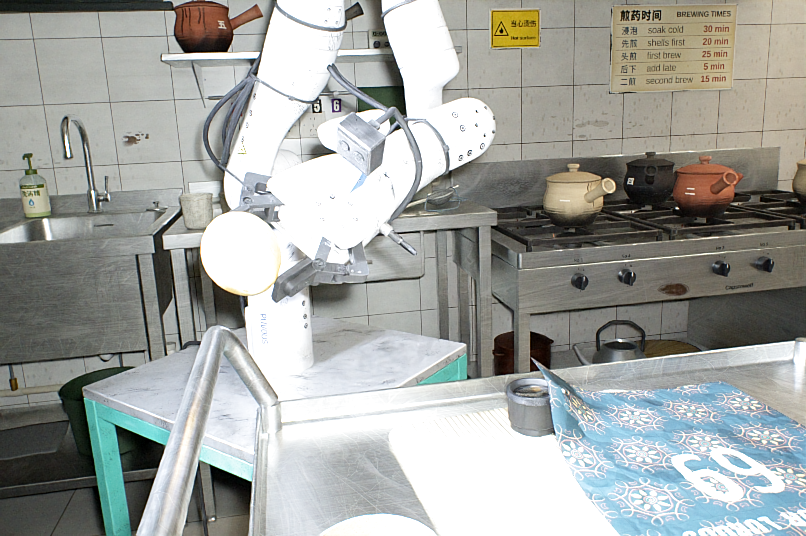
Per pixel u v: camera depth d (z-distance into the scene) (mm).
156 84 2107
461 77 2285
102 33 2047
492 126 771
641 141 2462
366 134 585
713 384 752
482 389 744
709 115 2491
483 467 595
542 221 2068
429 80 758
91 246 1610
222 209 1716
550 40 2316
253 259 504
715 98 2481
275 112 837
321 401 710
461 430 666
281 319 951
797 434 633
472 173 2334
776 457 593
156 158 2154
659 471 574
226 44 1950
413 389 728
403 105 2188
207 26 1884
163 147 2151
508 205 2385
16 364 2209
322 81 835
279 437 675
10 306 1610
